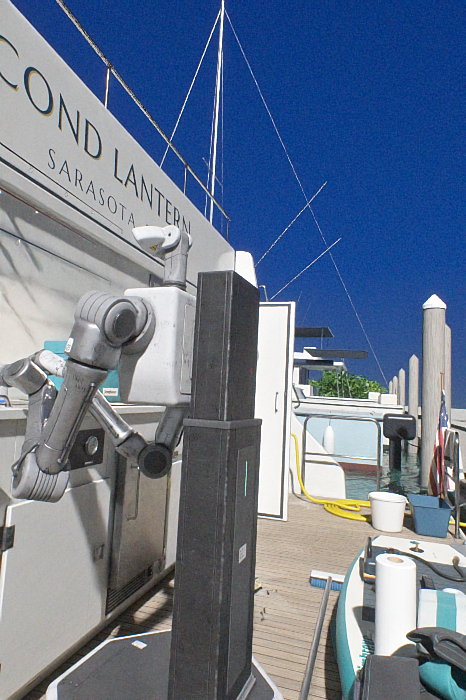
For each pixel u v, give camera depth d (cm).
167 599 208.0
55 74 221.0
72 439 96.1
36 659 133.1
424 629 104.4
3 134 188.8
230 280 101.7
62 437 94.4
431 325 583.1
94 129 251.2
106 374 95.5
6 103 190.8
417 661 100.9
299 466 417.9
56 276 220.3
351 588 169.9
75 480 151.2
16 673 125.8
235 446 99.8
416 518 331.1
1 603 120.1
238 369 105.3
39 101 209.8
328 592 212.0
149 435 200.7
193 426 99.7
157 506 200.6
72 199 231.2
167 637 129.3
